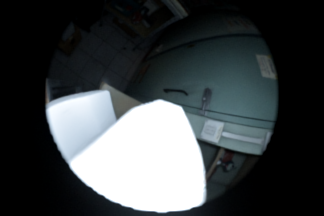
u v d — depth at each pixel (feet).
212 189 0.624
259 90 0.441
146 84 2.293
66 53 1.134
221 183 0.732
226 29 1.109
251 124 0.417
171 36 3.148
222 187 0.567
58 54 0.901
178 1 0.962
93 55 2.280
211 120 0.741
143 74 2.739
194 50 1.573
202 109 0.902
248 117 0.480
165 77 1.817
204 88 1.050
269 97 0.299
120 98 1.131
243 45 0.720
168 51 2.398
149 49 4.232
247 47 0.652
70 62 1.535
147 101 1.866
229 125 0.620
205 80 1.091
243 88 0.631
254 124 0.386
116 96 1.083
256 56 0.508
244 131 0.457
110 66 2.944
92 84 2.480
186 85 1.305
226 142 0.553
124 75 3.482
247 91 0.578
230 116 0.646
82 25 1.212
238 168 0.716
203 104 0.915
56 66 0.976
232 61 0.847
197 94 1.090
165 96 1.525
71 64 1.596
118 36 2.860
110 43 2.692
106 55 2.709
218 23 1.391
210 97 0.927
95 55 2.347
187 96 1.195
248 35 0.603
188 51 1.705
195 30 2.024
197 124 0.899
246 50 0.667
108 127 0.198
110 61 2.900
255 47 0.513
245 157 0.766
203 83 1.095
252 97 0.506
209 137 0.664
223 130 0.645
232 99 0.705
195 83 1.197
